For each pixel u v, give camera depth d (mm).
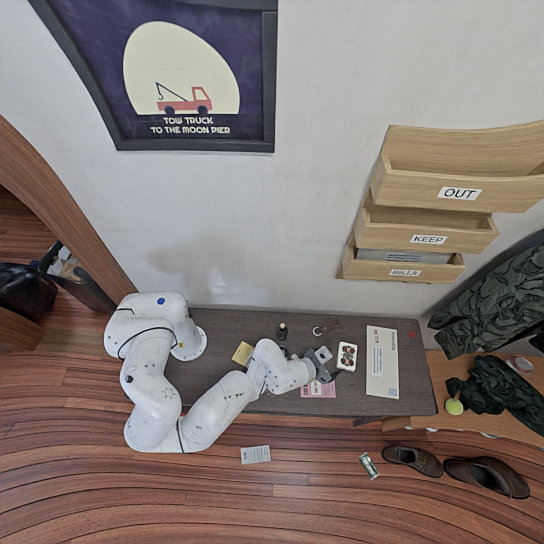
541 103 468
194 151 561
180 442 608
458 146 504
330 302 1053
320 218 697
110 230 776
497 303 708
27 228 2371
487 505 1440
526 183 501
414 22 384
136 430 542
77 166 598
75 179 629
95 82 443
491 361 1250
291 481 1454
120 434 1565
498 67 427
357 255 772
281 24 383
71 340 1845
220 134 522
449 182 506
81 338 1854
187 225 744
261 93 455
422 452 1467
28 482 1482
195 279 968
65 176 622
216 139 529
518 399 1165
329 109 479
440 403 1229
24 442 1560
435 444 1541
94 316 1945
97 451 1518
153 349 626
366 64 416
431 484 1452
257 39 391
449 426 1180
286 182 613
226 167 590
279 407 915
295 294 1017
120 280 962
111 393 1680
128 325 675
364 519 1377
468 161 528
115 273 926
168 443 601
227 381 674
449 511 1413
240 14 372
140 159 581
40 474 1490
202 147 535
